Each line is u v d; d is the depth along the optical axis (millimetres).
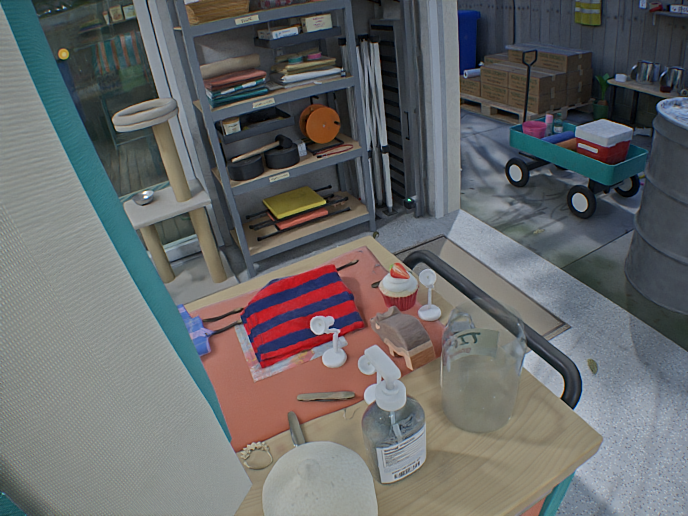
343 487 396
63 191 136
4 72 111
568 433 522
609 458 1360
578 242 2422
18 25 128
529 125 2983
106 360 153
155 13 2064
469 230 2663
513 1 4695
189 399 197
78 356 141
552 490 557
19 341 120
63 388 135
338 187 3042
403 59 2375
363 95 2494
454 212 2865
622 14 3614
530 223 2648
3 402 117
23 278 122
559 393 1620
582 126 2519
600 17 3807
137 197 2268
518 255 2393
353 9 2498
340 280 805
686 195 1614
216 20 1819
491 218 2749
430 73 2325
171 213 2112
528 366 1755
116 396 157
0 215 114
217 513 219
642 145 3486
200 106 2141
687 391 1506
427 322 726
